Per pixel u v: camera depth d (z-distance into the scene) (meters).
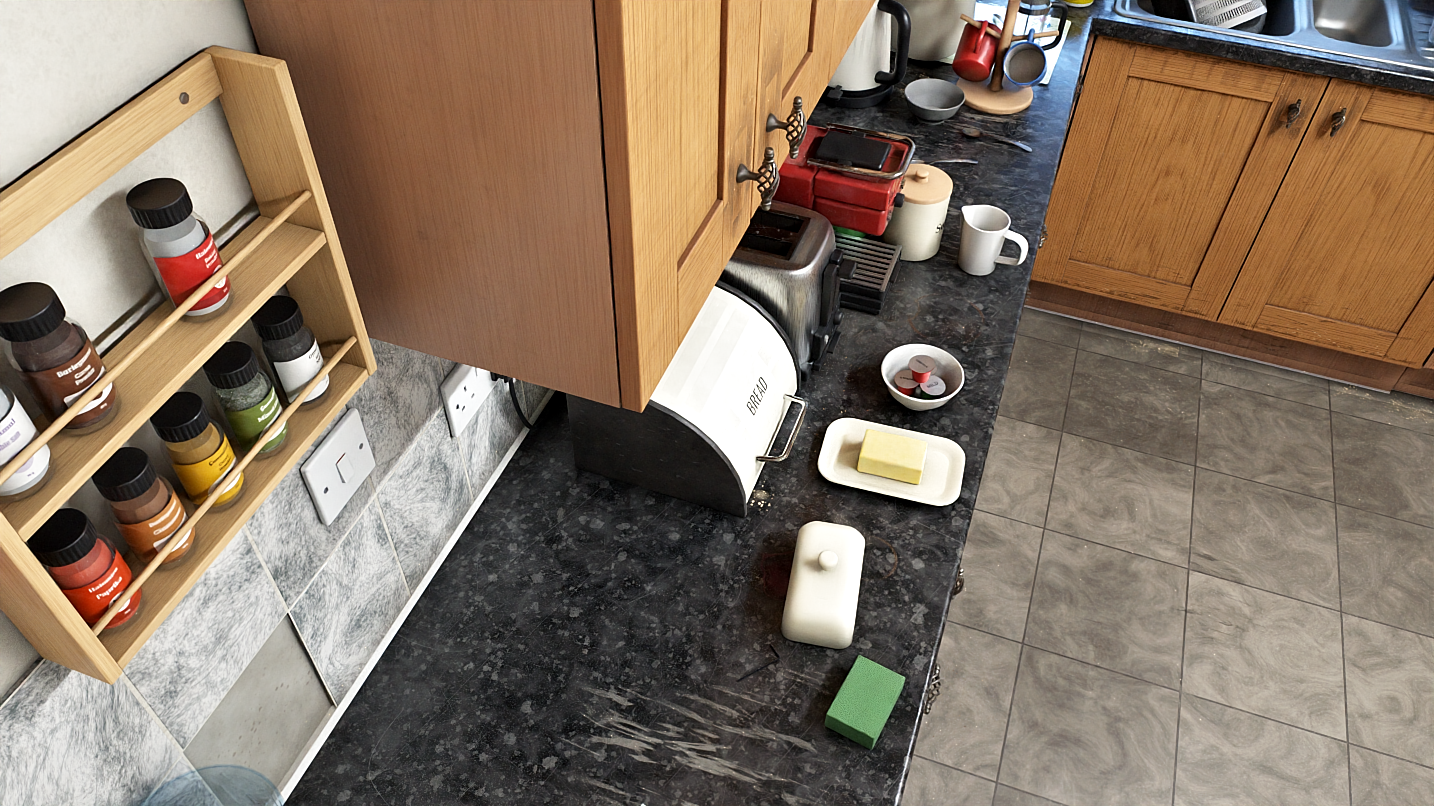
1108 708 2.181
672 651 1.230
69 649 0.704
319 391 0.891
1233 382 2.850
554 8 0.679
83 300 0.709
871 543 1.341
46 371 0.631
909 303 1.663
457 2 0.701
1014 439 2.694
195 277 0.723
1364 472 2.637
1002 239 1.665
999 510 2.535
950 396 1.456
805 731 1.164
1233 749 2.123
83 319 0.713
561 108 0.732
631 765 1.133
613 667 1.214
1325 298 2.642
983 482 2.594
